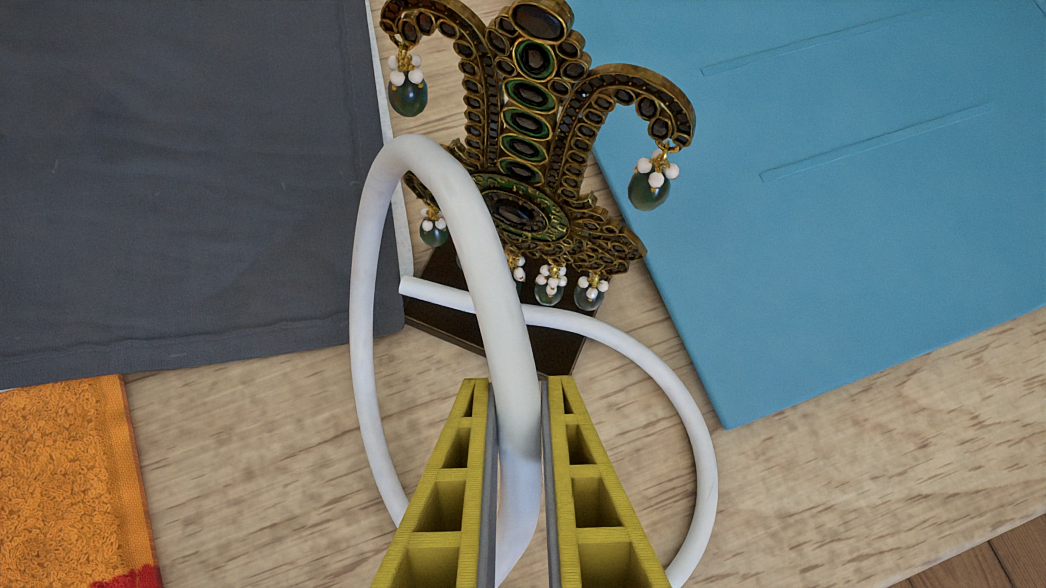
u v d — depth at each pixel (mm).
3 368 228
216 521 224
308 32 289
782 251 260
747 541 233
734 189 268
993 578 978
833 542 234
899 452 247
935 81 293
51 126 261
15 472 221
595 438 99
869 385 255
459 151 177
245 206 259
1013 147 284
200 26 286
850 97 287
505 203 185
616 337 241
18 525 216
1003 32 306
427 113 284
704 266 255
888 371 258
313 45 287
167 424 234
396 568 79
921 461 246
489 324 104
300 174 265
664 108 134
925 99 290
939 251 264
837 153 276
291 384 241
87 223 248
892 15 305
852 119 283
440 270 251
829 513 238
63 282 239
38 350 231
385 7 142
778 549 233
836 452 245
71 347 232
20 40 273
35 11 278
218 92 276
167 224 254
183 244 252
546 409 106
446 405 242
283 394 240
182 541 221
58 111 263
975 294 259
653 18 295
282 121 273
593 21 292
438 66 292
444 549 82
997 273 263
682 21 295
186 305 244
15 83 266
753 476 241
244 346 241
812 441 246
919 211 270
